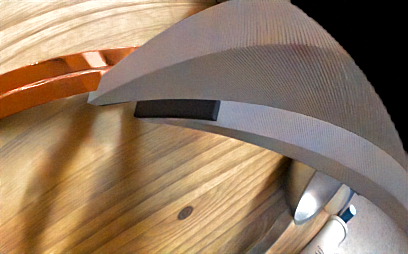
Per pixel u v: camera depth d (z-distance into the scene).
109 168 0.083
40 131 0.063
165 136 0.082
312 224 0.263
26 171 0.070
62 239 0.096
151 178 0.093
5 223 0.079
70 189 0.082
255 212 0.150
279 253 0.251
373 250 0.295
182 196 0.108
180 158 0.092
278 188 0.144
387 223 0.282
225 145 0.096
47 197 0.080
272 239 0.154
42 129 0.063
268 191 0.140
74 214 0.090
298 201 0.113
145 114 0.061
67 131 0.066
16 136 0.060
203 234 0.138
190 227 0.127
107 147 0.076
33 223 0.085
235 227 0.151
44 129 0.063
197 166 0.099
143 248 0.122
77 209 0.089
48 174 0.074
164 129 0.079
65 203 0.085
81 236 0.099
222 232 0.147
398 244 0.234
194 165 0.098
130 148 0.080
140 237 0.115
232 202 0.129
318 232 0.316
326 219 0.308
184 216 0.119
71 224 0.093
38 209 0.082
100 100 0.051
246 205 0.139
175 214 0.115
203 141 0.090
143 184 0.094
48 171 0.073
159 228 0.117
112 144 0.076
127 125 0.073
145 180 0.093
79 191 0.084
